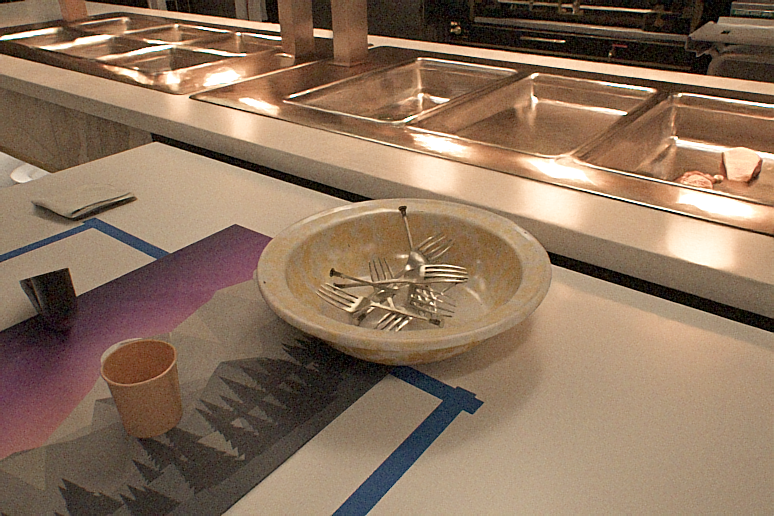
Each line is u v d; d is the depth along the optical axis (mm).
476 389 589
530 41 3312
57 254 838
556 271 775
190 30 2238
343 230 757
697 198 861
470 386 592
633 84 1408
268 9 4629
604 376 601
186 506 475
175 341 658
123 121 1358
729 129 1291
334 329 551
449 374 608
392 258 778
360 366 617
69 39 2245
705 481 490
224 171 1094
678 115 1341
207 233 885
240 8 4301
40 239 878
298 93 1386
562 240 807
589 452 518
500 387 590
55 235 887
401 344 530
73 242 868
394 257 778
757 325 718
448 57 1697
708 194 872
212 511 471
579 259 803
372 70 1564
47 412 568
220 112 1287
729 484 487
